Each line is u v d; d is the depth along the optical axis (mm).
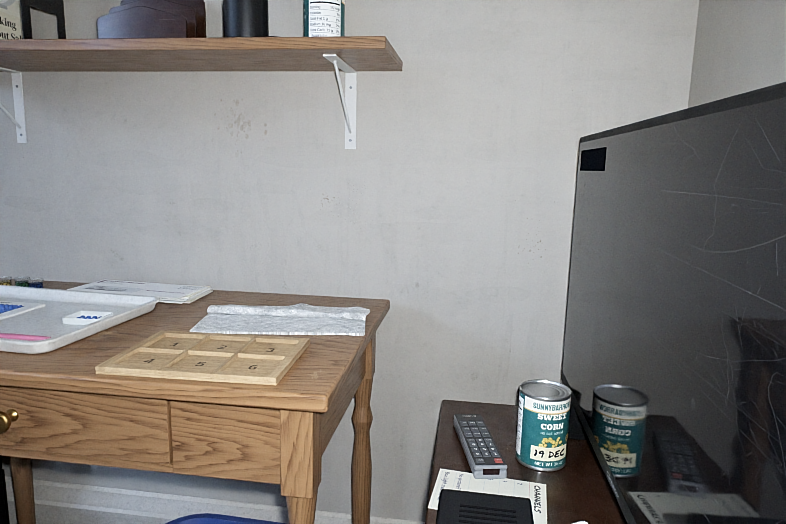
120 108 1169
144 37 1014
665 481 498
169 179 1180
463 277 1125
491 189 1089
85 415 730
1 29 1083
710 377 419
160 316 964
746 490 361
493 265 1113
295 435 686
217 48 909
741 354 375
